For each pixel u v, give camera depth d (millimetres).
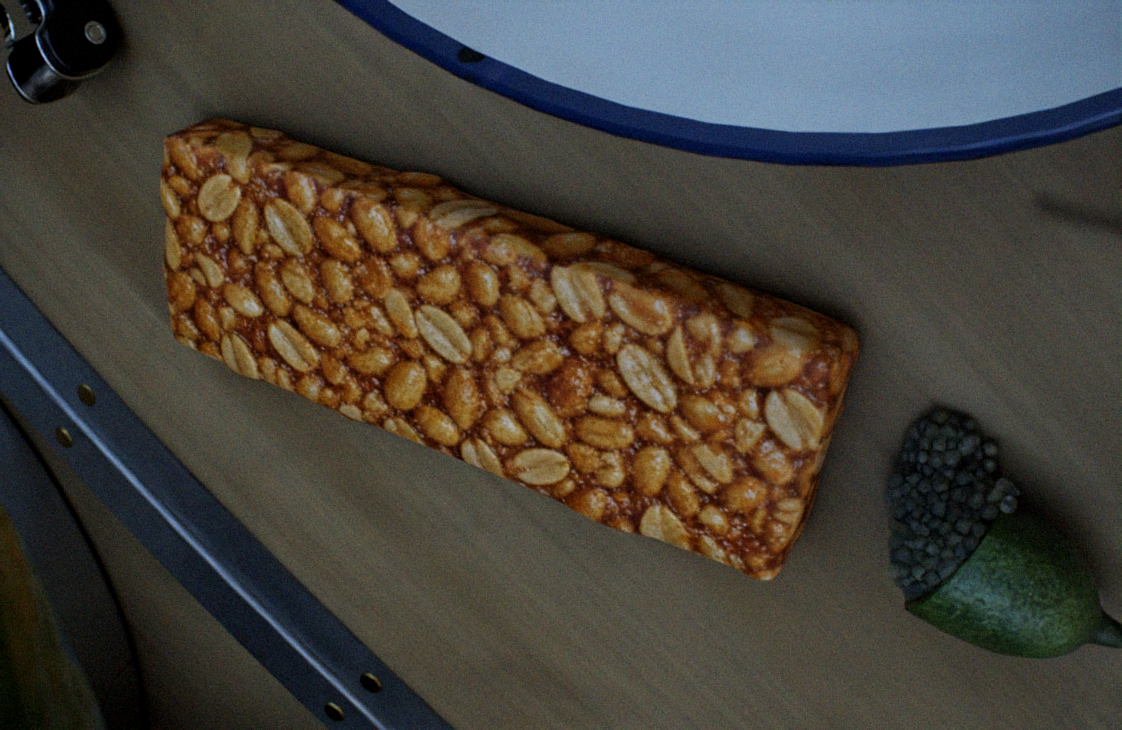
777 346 174
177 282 219
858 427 191
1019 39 116
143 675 320
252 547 268
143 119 226
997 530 171
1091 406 171
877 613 206
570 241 189
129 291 249
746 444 184
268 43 205
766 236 183
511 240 188
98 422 273
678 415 186
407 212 192
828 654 214
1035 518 176
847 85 119
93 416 273
